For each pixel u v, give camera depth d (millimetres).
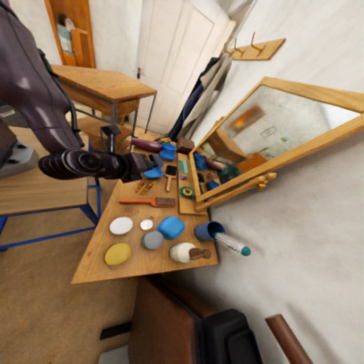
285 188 350
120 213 443
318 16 407
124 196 495
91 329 684
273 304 301
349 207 240
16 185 382
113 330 692
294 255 292
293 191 330
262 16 713
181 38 1433
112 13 1359
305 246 279
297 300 267
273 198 371
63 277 771
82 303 732
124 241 389
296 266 283
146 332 451
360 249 216
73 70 888
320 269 250
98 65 1741
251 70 659
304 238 285
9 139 389
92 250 344
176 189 638
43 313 660
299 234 294
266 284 325
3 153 362
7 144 380
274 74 507
